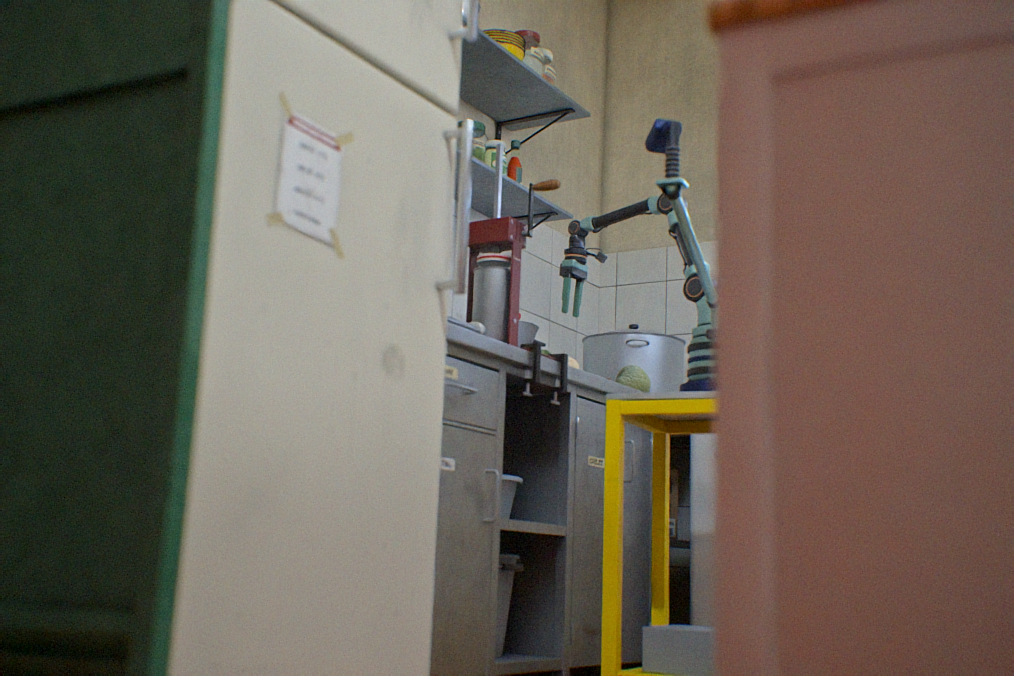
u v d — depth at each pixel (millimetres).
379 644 2043
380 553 2060
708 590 3386
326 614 1930
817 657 1003
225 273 1782
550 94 3665
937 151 1034
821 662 1001
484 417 2723
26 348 1534
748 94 1122
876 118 1065
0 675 1442
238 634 1761
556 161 4261
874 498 1004
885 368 1020
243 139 1836
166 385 1374
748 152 1111
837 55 1089
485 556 2688
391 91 2177
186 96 1473
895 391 1012
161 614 1321
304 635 1883
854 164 1066
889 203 1045
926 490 986
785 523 1035
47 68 1588
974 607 955
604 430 3245
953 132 1031
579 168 4414
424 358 2210
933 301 1012
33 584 1444
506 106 3773
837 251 1058
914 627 972
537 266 4086
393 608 2082
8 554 1476
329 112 2019
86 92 1552
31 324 1538
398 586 2098
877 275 1038
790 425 1049
